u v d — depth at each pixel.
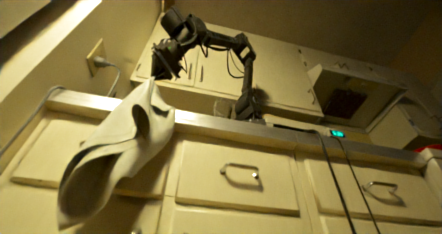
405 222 0.538
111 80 0.855
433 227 0.546
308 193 0.529
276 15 2.221
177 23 0.594
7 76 0.428
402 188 0.593
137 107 0.456
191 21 0.632
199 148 0.529
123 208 0.402
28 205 0.371
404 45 2.423
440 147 0.744
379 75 1.721
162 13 1.588
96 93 0.744
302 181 0.548
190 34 0.610
